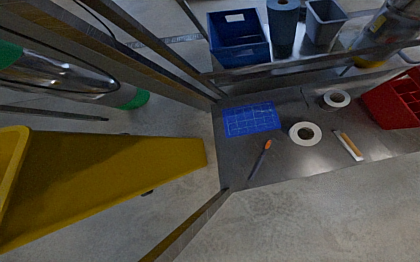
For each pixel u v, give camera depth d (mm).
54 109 789
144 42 313
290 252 520
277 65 525
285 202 587
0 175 280
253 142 504
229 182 450
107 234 549
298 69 645
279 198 593
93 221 567
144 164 364
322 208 577
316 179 622
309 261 509
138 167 346
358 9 1154
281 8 526
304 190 605
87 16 1158
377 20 634
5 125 751
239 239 538
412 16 527
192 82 858
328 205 581
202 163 615
